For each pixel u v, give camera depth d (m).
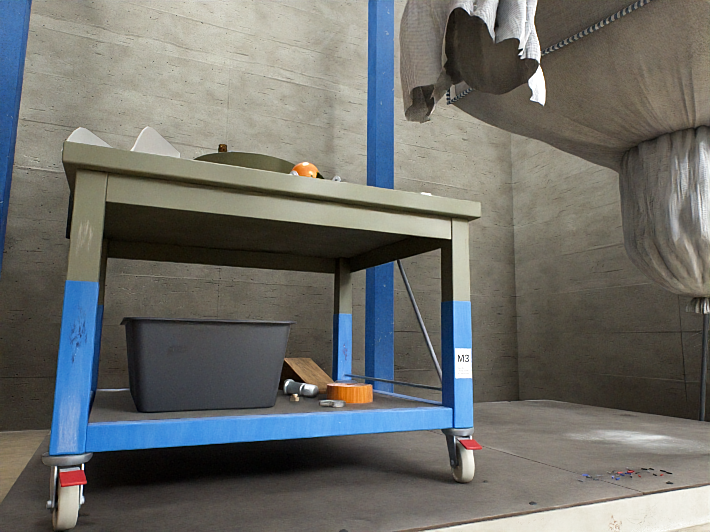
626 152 1.440
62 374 0.791
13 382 2.056
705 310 1.320
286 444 1.424
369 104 2.603
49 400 2.098
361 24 2.954
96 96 2.320
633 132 1.333
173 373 0.962
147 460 1.215
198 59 2.535
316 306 2.622
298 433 0.935
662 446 1.461
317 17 2.841
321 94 2.790
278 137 2.655
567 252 2.826
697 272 1.271
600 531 0.945
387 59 2.596
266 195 0.965
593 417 2.031
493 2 0.530
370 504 0.906
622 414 2.130
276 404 1.100
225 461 1.215
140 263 2.306
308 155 2.712
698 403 2.144
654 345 2.335
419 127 3.028
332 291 2.669
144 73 2.420
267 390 1.034
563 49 1.235
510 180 3.265
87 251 0.827
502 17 0.540
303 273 2.616
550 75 1.291
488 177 3.195
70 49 2.300
